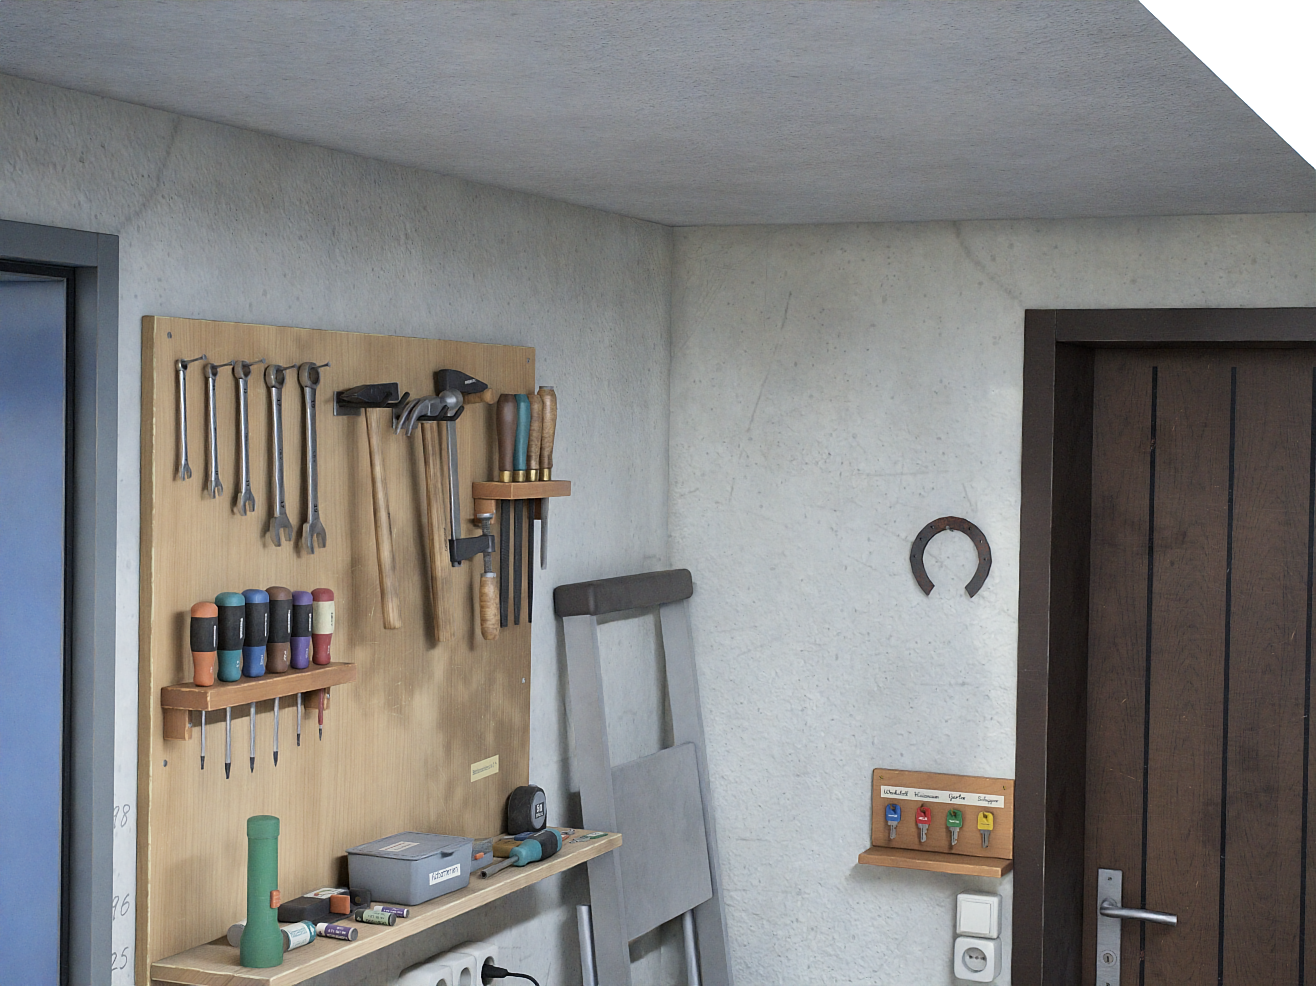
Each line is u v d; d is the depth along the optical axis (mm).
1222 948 3570
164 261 2338
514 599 3006
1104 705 3638
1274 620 3527
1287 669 3521
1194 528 3574
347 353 2651
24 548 2244
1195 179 2813
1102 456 3631
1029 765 3391
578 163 2740
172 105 2287
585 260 3310
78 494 2235
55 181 2170
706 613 3610
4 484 2253
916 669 3470
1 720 2260
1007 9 1684
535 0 1677
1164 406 3589
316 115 2343
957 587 3441
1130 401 3611
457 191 2933
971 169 2738
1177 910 3598
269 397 2497
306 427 2552
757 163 2709
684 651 3543
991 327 3411
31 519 2240
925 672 3465
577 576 3314
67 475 2225
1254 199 3047
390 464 2753
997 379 3409
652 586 3399
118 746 2287
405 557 2794
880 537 3489
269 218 2520
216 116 2365
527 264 3131
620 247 3428
